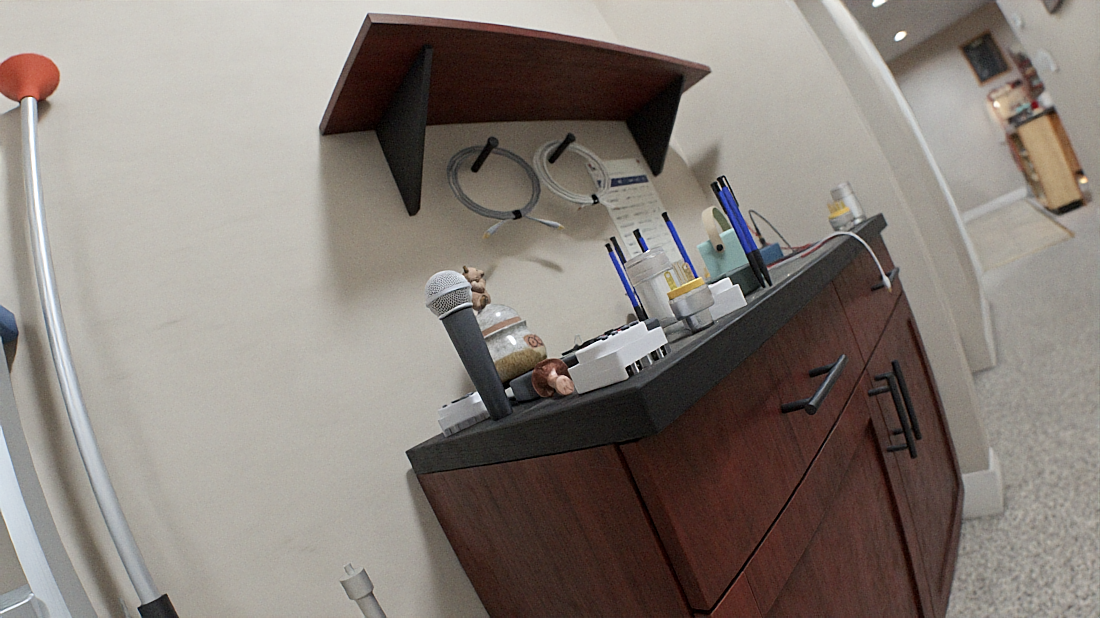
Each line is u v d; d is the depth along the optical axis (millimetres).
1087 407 1012
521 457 428
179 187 551
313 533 541
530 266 875
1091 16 1123
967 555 883
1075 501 776
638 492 341
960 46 4590
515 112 926
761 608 359
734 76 1163
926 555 663
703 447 369
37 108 440
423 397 685
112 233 484
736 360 388
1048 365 1353
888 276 841
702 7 1148
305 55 721
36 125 403
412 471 642
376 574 569
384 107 710
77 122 475
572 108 1015
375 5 844
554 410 377
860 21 3727
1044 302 1829
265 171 633
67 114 467
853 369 619
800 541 420
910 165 1681
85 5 498
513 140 950
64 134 461
